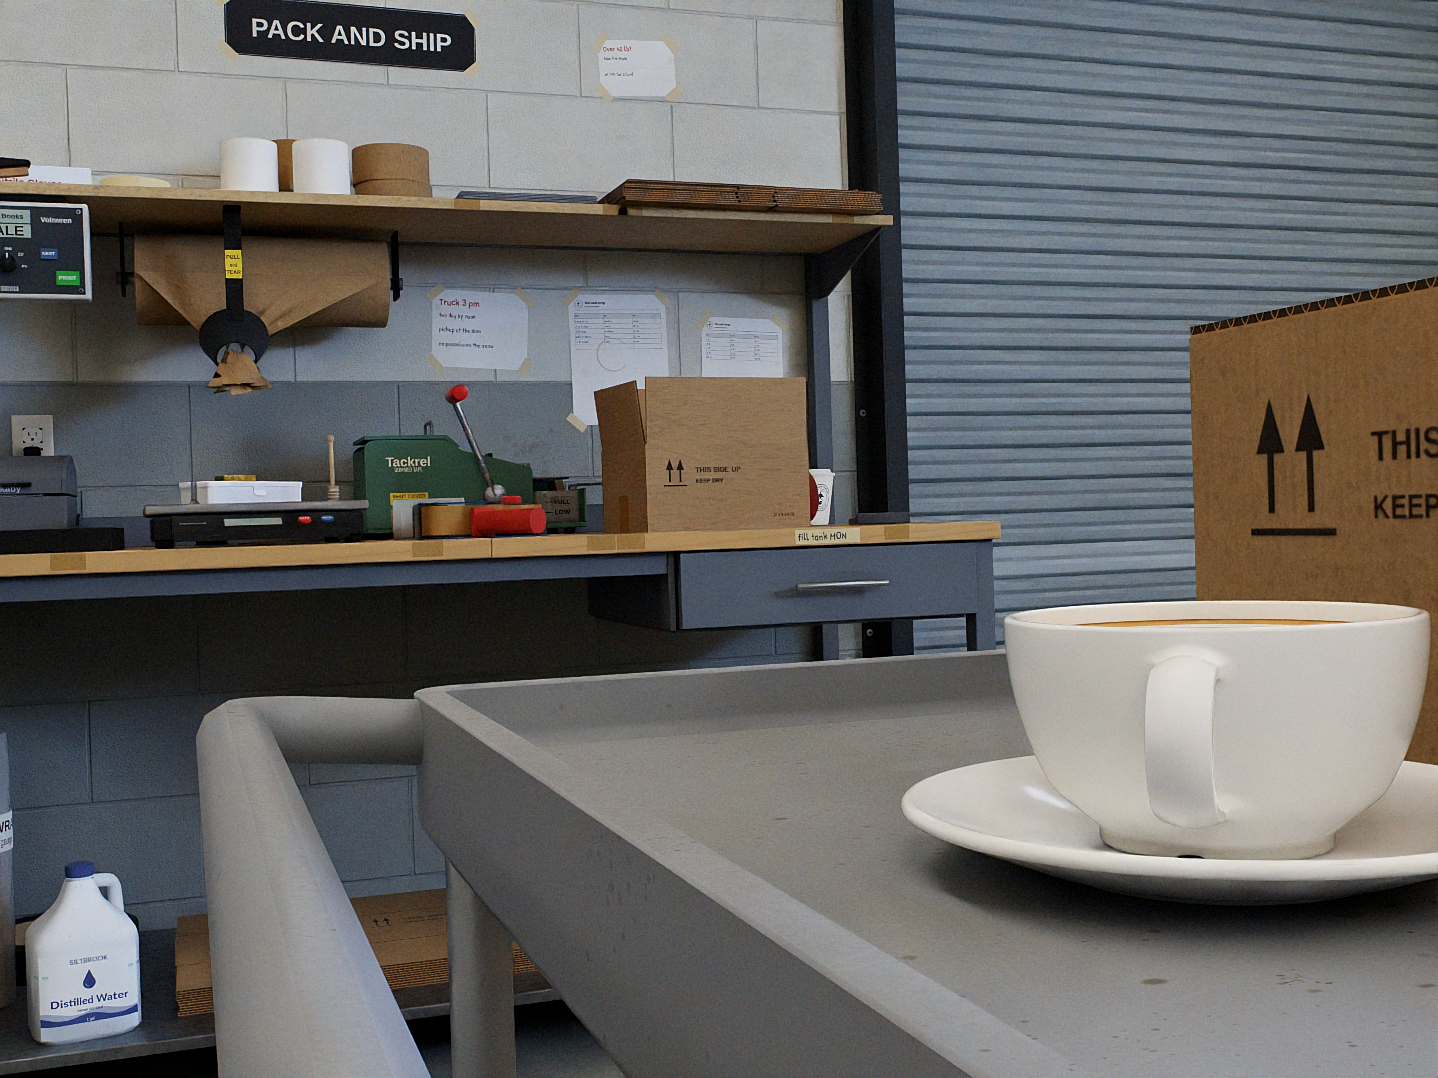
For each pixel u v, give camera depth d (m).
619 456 2.725
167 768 3.041
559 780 0.381
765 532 2.618
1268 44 3.852
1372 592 0.481
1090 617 0.414
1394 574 0.472
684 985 0.277
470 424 3.239
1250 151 3.830
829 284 3.384
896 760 0.553
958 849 0.404
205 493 2.476
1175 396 3.757
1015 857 0.325
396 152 2.976
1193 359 0.561
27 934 2.389
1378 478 0.477
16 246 2.596
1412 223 3.990
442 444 2.916
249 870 0.275
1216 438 0.550
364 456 2.869
